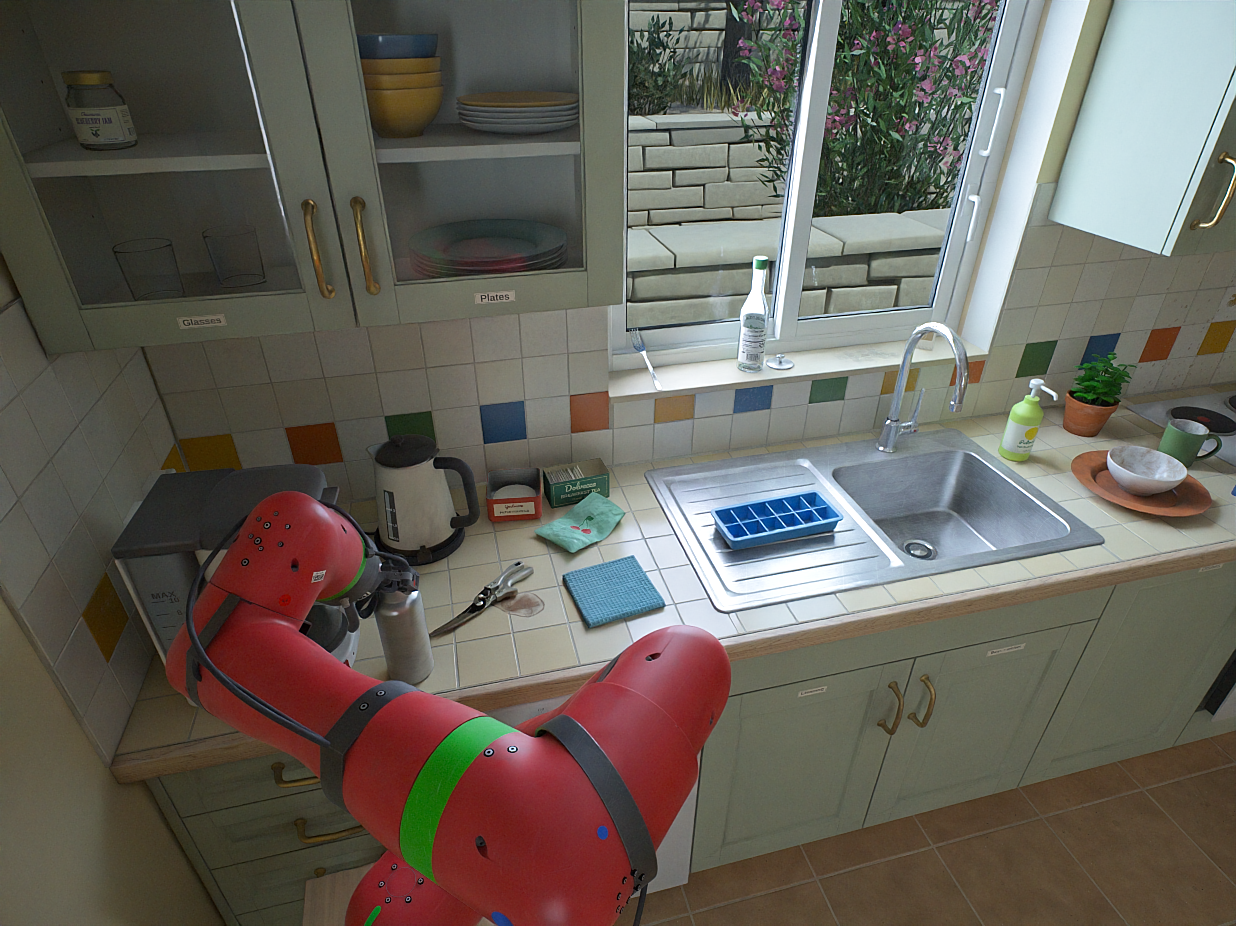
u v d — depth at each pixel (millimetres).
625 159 1521
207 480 1082
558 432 1634
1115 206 1487
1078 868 1800
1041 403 1960
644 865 511
